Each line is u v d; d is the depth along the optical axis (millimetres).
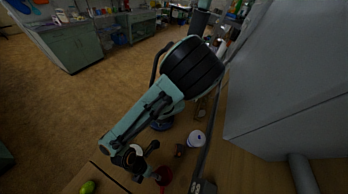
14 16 1097
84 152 1098
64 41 1416
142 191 397
